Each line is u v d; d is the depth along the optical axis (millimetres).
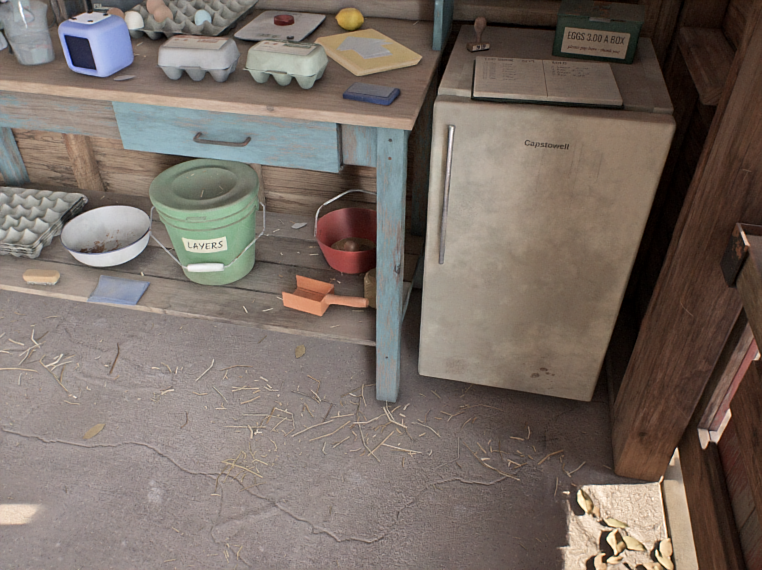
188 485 1577
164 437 1689
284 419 1733
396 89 1317
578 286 1510
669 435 1478
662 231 1821
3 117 1480
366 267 1876
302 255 1959
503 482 1588
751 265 1066
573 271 1488
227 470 1609
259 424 1723
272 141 1349
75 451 1653
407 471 1611
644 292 1931
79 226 1959
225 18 1655
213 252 1755
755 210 1108
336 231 1988
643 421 1468
